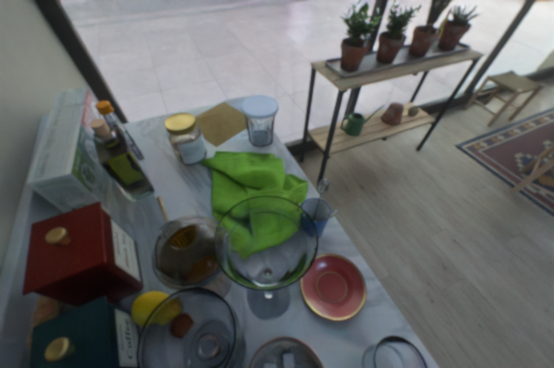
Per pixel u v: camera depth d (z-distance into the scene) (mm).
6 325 313
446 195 1681
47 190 405
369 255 1399
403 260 1382
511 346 1128
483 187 1732
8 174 428
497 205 1634
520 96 2513
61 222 335
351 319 381
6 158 436
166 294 368
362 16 1040
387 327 374
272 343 332
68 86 800
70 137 454
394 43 1164
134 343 333
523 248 1439
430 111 2246
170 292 402
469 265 1368
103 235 326
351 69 1191
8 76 519
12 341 314
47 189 404
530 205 1638
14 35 593
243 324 374
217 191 523
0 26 547
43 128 556
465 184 1747
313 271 417
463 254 1409
